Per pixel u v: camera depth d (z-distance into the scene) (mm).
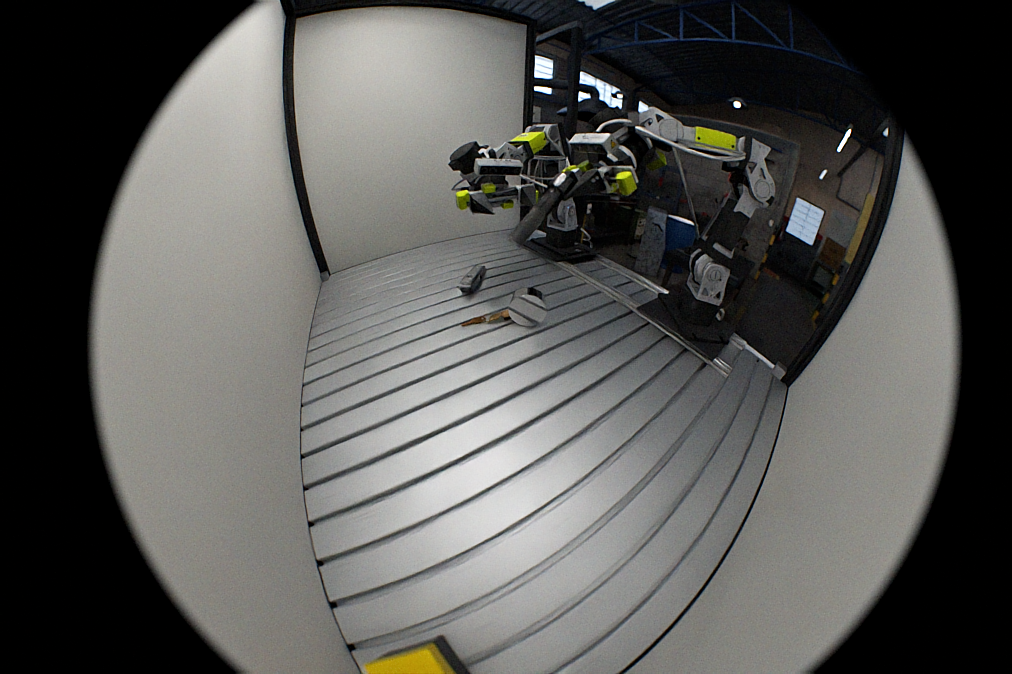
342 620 106
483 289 603
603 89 3865
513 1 1426
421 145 628
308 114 345
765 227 2915
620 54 2862
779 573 75
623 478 262
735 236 329
